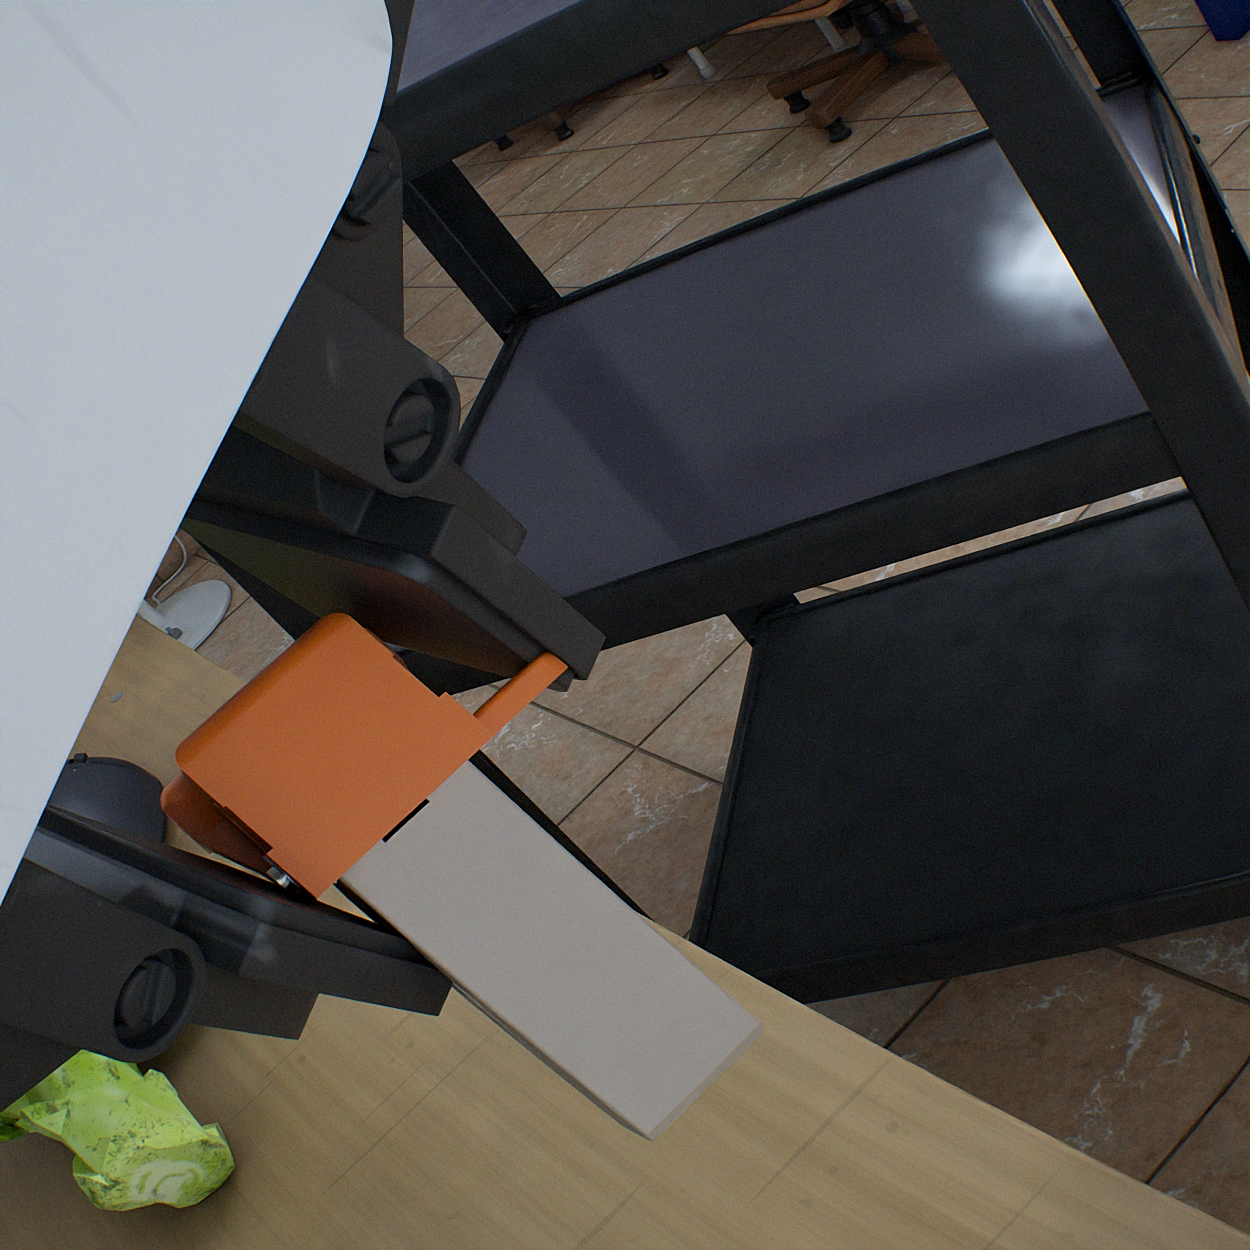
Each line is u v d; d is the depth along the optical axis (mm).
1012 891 1333
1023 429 990
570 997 151
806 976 1384
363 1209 522
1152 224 822
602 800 2079
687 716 2123
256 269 95
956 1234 398
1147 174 1164
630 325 1455
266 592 1150
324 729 145
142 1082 563
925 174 1378
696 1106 485
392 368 123
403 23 123
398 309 131
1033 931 1284
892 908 1394
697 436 1215
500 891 150
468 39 907
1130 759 1375
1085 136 792
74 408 82
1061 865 1325
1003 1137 416
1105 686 1463
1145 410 921
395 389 124
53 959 106
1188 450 920
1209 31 2938
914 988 1559
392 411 127
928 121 3298
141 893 122
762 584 1063
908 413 1078
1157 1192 376
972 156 1357
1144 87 1272
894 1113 443
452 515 132
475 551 137
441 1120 539
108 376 84
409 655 1176
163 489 93
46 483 82
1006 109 791
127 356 85
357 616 164
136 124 79
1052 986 1467
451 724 147
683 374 1313
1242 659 1390
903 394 1101
